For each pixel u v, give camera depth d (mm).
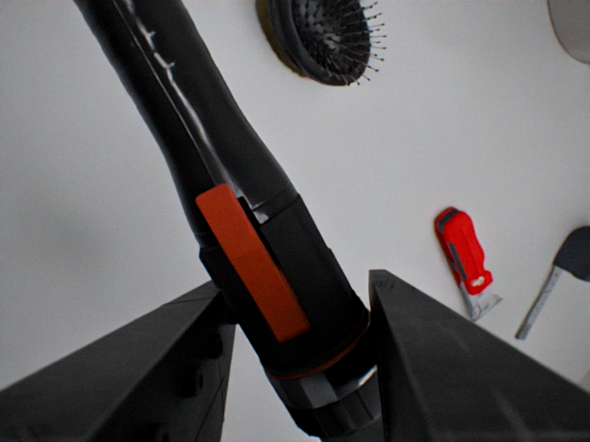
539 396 62
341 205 420
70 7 274
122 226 335
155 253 354
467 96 442
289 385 129
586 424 55
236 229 112
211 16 311
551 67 480
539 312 634
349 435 135
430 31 396
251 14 323
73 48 282
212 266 125
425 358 76
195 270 376
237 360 430
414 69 402
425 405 61
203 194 110
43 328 336
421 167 448
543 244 592
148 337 93
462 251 489
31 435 59
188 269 372
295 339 124
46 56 277
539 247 590
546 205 564
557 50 475
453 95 433
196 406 101
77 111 295
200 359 106
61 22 274
